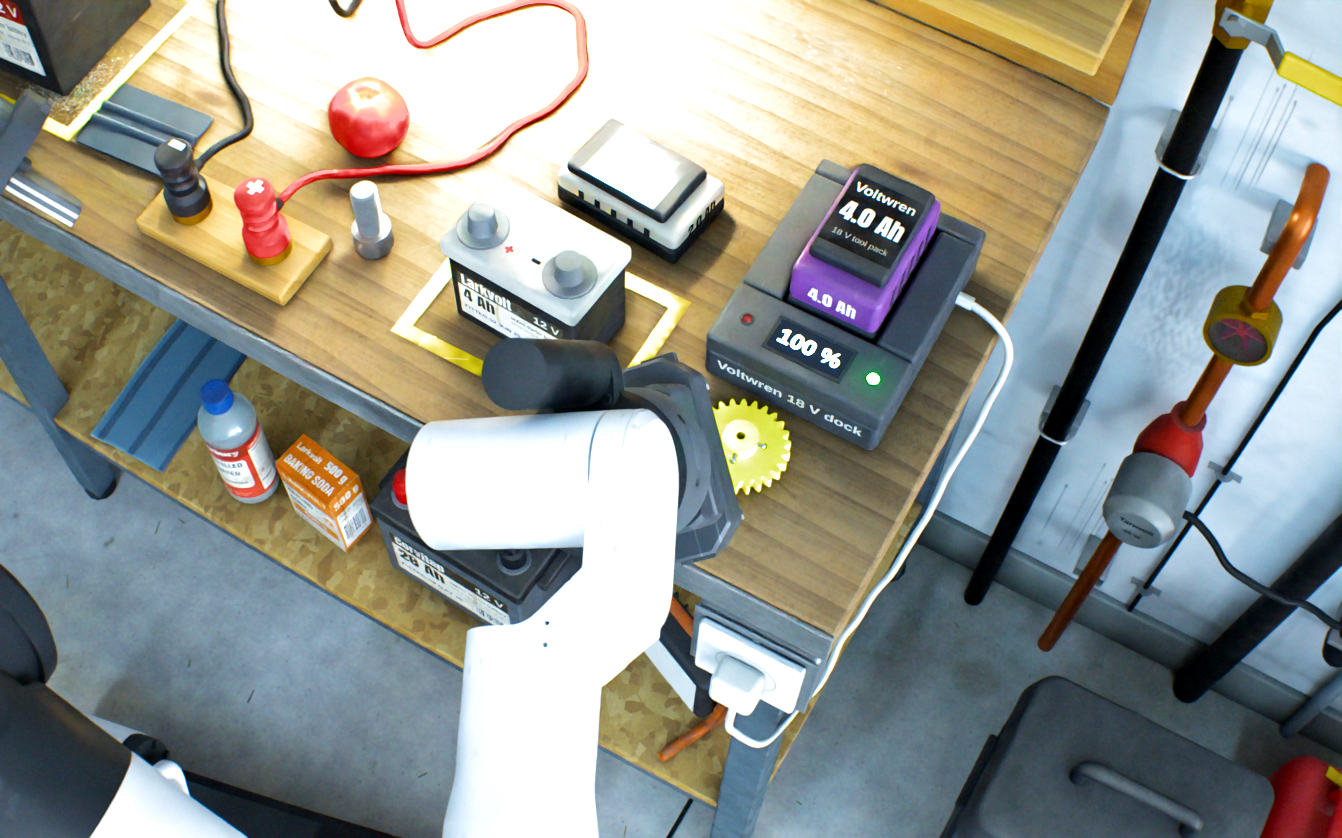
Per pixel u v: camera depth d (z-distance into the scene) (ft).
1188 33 3.738
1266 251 3.962
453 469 2.385
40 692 1.865
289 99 3.988
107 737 1.916
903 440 3.481
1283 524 5.147
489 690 2.244
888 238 3.376
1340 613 5.249
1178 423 4.657
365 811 5.983
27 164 3.367
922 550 6.594
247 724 6.156
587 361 2.480
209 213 3.729
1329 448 4.694
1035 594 6.408
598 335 3.509
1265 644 5.813
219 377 6.117
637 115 3.959
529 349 2.333
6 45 3.915
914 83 4.034
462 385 3.543
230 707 6.192
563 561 5.220
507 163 3.875
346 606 6.435
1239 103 3.823
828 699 6.250
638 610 2.260
